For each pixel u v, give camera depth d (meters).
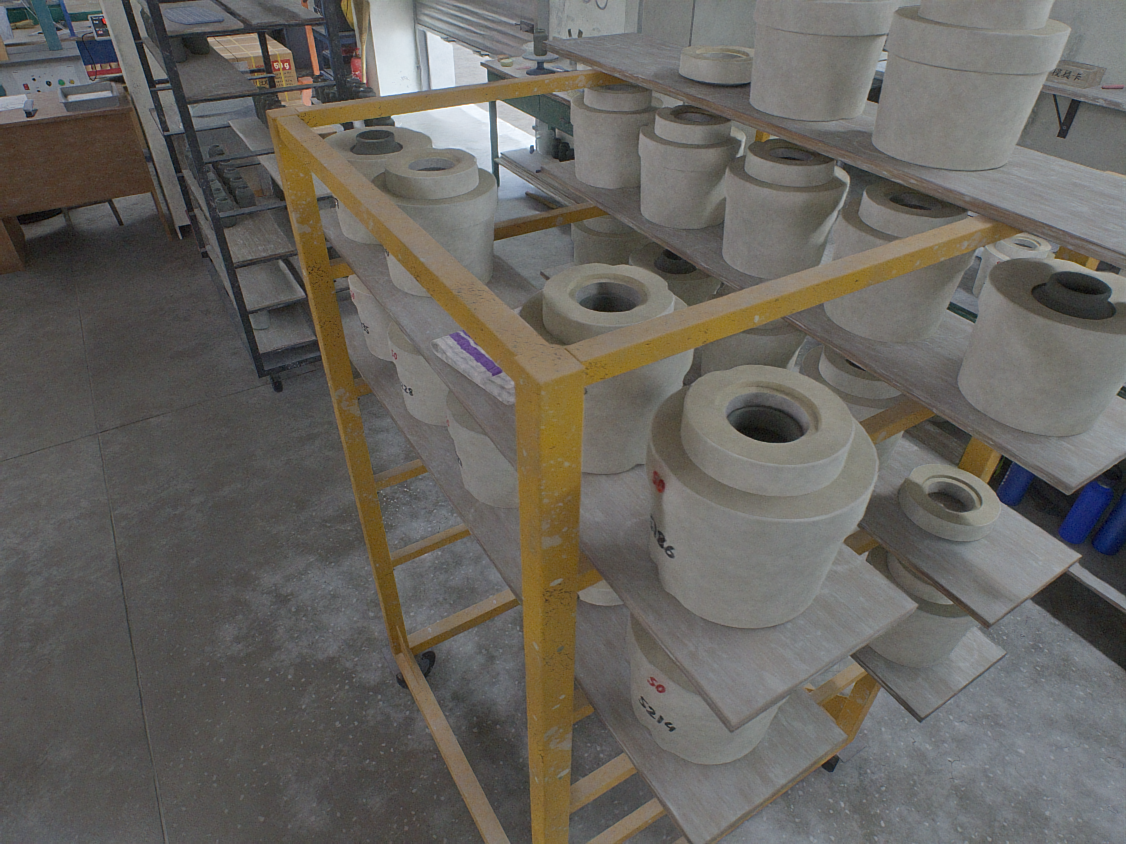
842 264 0.658
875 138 0.885
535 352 0.533
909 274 0.912
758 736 0.757
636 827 1.189
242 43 5.188
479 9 5.249
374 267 1.145
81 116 3.646
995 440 0.827
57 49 4.828
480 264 1.071
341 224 1.228
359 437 1.390
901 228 0.908
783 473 0.521
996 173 0.822
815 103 0.957
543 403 0.515
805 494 0.537
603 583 0.910
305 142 0.923
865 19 0.887
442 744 1.633
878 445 1.086
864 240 0.924
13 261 3.833
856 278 0.657
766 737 0.792
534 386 0.511
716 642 0.604
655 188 1.259
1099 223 0.710
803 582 0.581
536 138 4.809
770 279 1.133
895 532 1.040
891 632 1.113
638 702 0.780
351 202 0.800
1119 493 2.324
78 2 5.028
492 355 0.576
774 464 0.518
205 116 3.603
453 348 0.927
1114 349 0.740
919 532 1.041
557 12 4.554
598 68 1.253
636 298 0.741
